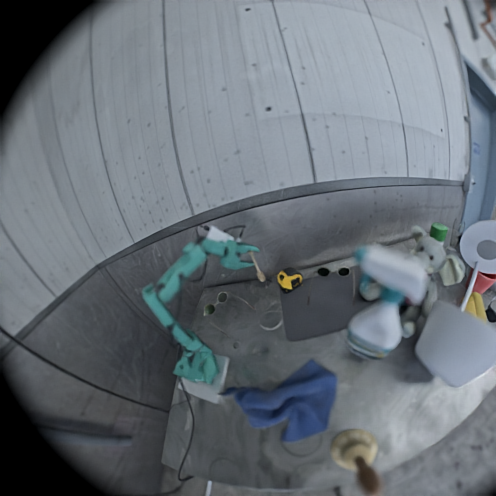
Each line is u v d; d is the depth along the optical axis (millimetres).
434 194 515
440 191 510
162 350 687
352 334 230
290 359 275
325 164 411
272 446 84
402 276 128
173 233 423
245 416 140
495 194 633
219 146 328
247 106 278
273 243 515
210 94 224
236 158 360
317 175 425
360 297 402
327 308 395
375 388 168
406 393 131
